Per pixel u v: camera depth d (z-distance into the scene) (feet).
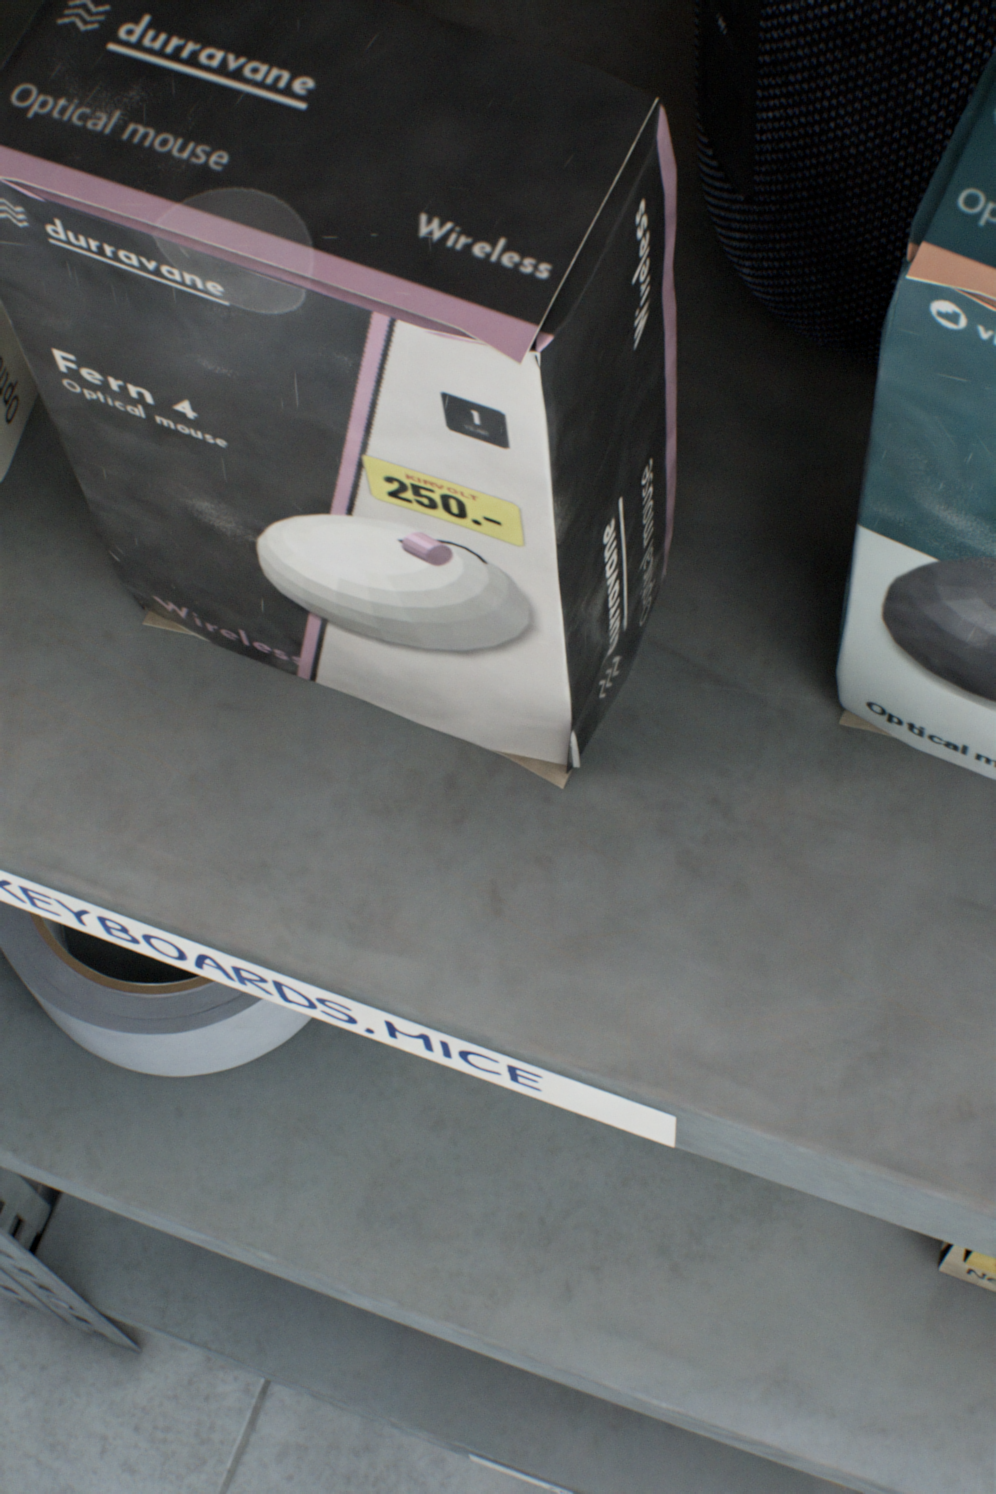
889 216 1.344
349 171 1.055
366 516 1.220
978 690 1.321
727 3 1.291
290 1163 2.537
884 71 1.230
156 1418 3.971
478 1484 3.904
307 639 1.400
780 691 1.447
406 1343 3.603
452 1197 2.514
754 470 1.500
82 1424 3.974
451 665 1.347
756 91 1.322
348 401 1.114
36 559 1.507
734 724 1.441
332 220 1.046
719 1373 2.434
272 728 1.457
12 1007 2.615
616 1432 3.538
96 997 2.458
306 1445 3.942
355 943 1.407
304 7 1.089
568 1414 3.552
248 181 1.056
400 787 1.439
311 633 1.388
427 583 1.266
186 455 1.243
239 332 1.097
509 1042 1.383
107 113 1.074
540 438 1.073
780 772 1.429
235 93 1.074
